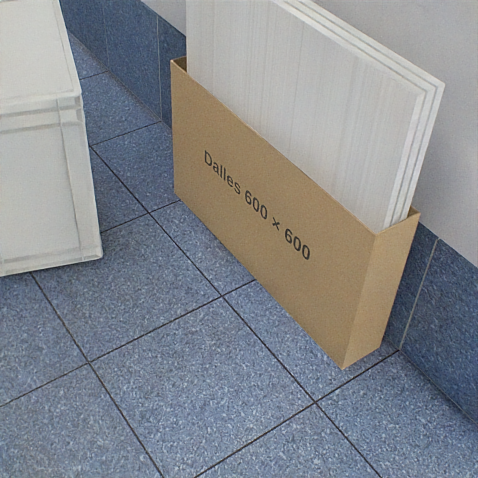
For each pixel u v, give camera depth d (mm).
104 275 1471
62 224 1410
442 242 1140
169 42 1670
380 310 1253
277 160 1222
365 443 1210
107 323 1378
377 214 1094
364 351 1328
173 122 1523
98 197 1650
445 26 971
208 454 1184
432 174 1105
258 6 1146
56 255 1464
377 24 1079
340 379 1304
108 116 1892
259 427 1225
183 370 1305
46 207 1367
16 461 1161
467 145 1021
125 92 1980
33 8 1424
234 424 1227
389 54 999
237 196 1403
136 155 1772
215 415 1238
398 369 1326
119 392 1265
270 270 1407
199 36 1346
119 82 2017
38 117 1223
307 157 1196
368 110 1017
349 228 1118
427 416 1254
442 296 1187
